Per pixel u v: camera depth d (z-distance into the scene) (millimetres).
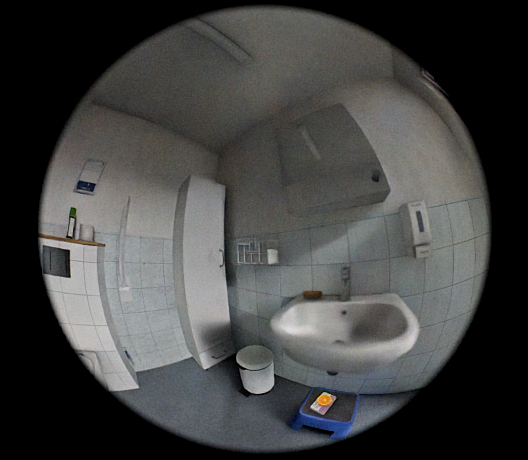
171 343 645
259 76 545
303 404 224
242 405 296
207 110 813
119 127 433
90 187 336
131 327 442
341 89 536
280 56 362
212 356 644
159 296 725
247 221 966
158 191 852
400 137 344
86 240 268
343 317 398
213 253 908
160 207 865
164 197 898
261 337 751
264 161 938
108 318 285
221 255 963
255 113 935
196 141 1181
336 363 180
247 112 916
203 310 735
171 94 517
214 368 639
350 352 159
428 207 279
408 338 101
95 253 308
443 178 200
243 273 923
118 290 466
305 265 653
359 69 306
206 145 1284
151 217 793
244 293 896
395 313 237
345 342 300
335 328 395
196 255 794
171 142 929
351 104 509
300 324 459
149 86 335
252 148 1055
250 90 677
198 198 863
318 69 432
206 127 1017
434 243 250
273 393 412
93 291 241
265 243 831
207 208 920
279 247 765
